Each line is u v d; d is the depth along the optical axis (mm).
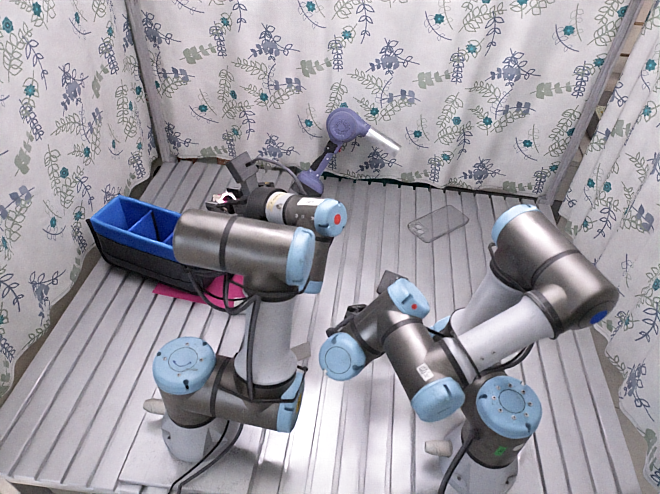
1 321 893
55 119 969
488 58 1186
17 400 890
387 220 1316
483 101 1267
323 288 1128
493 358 592
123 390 916
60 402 892
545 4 1088
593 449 889
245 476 805
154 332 1014
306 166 1438
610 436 909
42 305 999
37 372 932
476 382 741
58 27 941
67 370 939
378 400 933
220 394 706
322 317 1068
